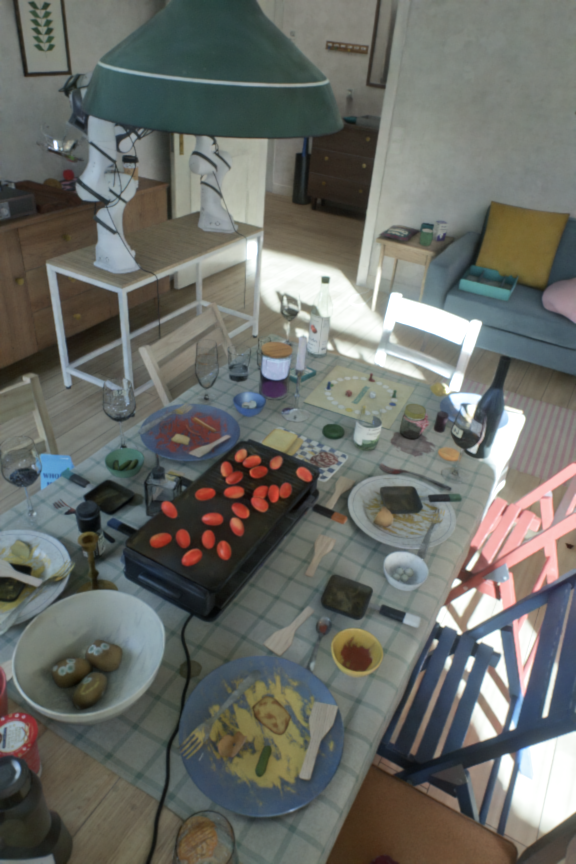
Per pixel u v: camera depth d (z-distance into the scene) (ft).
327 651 3.797
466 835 3.860
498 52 11.869
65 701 3.340
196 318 7.117
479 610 7.302
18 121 10.050
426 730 4.477
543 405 11.359
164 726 3.328
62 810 2.954
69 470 4.908
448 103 12.711
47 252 9.685
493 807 5.480
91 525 4.037
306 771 3.127
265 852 2.856
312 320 6.706
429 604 4.149
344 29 18.815
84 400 10.318
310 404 6.120
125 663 3.570
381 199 14.348
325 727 3.309
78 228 10.066
